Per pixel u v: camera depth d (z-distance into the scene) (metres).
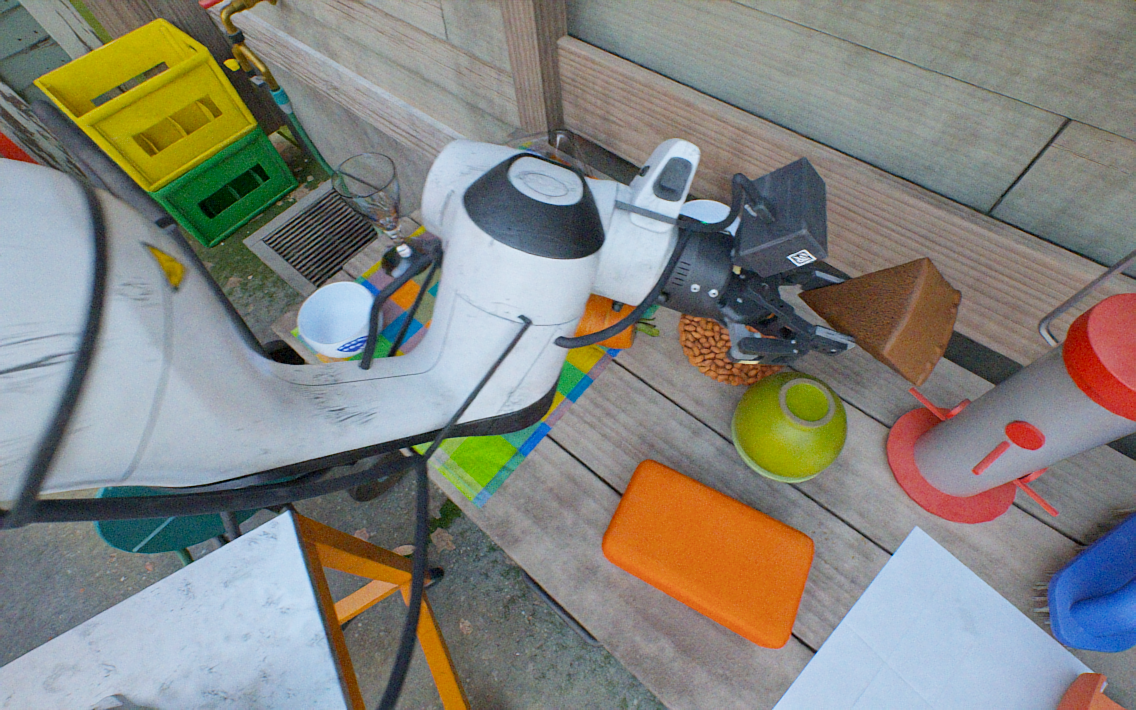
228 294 1.758
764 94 0.622
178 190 1.679
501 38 0.867
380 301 0.341
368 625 1.235
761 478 0.528
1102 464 0.515
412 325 0.643
